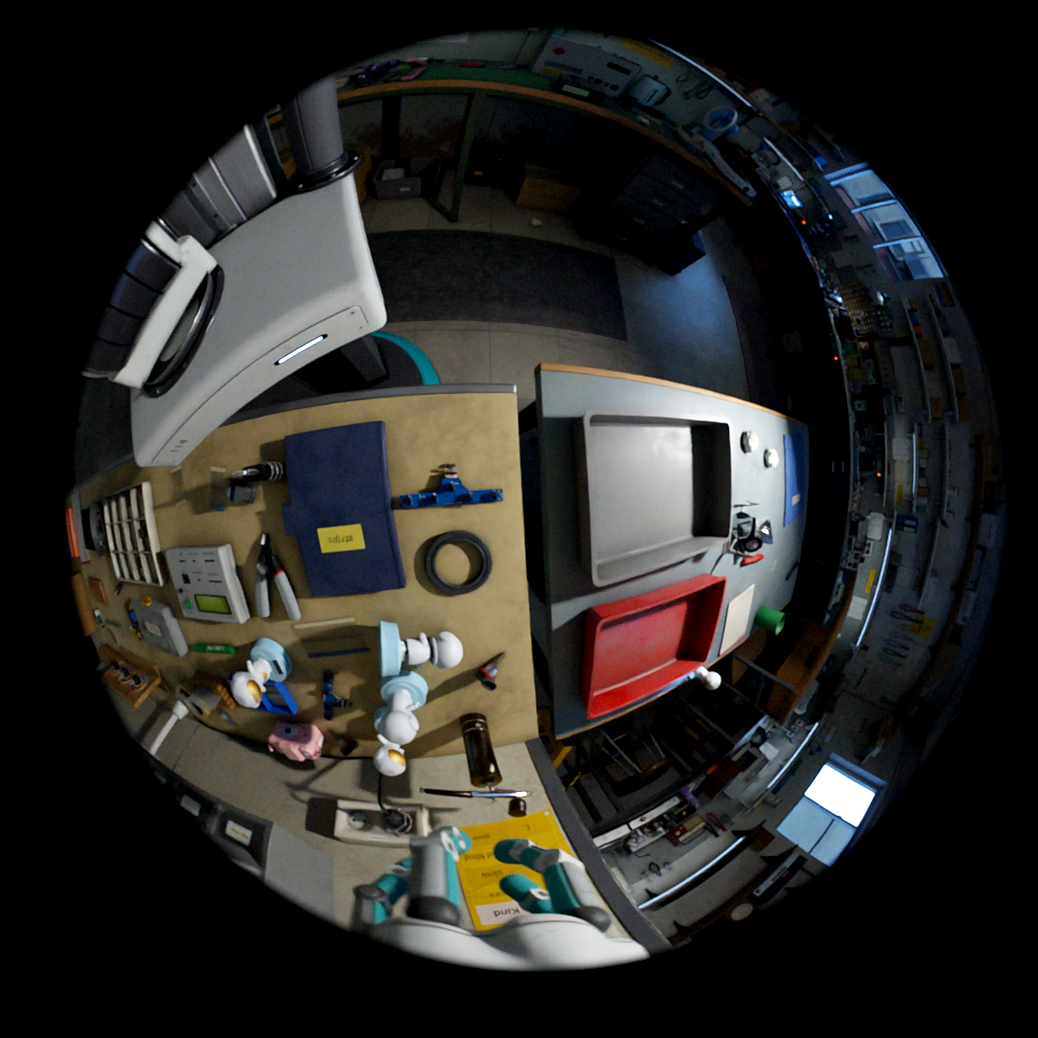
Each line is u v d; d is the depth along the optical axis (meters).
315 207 0.097
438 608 0.333
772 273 1.611
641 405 0.448
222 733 0.169
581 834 0.199
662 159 0.463
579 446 0.389
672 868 0.457
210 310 0.081
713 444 0.501
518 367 1.117
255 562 0.240
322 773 0.236
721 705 1.738
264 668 0.213
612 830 0.705
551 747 1.450
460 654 0.311
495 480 0.341
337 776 0.244
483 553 0.339
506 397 0.333
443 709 0.349
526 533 1.212
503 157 0.694
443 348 1.004
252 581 0.239
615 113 0.258
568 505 0.422
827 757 0.678
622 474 0.445
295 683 0.263
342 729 0.291
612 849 0.637
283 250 0.100
